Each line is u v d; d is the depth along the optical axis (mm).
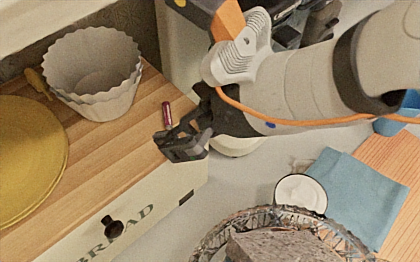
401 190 644
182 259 595
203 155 379
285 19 532
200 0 291
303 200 526
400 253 604
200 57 684
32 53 568
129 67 513
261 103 319
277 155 709
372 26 244
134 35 695
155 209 574
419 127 754
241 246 364
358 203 643
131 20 667
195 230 622
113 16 633
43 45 573
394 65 216
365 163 699
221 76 304
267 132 342
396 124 690
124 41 500
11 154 456
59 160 443
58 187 452
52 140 462
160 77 557
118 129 502
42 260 434
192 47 648
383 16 239
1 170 443
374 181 665
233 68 311
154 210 574
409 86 215
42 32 206
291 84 294
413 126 755
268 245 380
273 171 689
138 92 539
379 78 227
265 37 337
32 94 533
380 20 239
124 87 460
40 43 567
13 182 435
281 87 302
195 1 289
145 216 564
